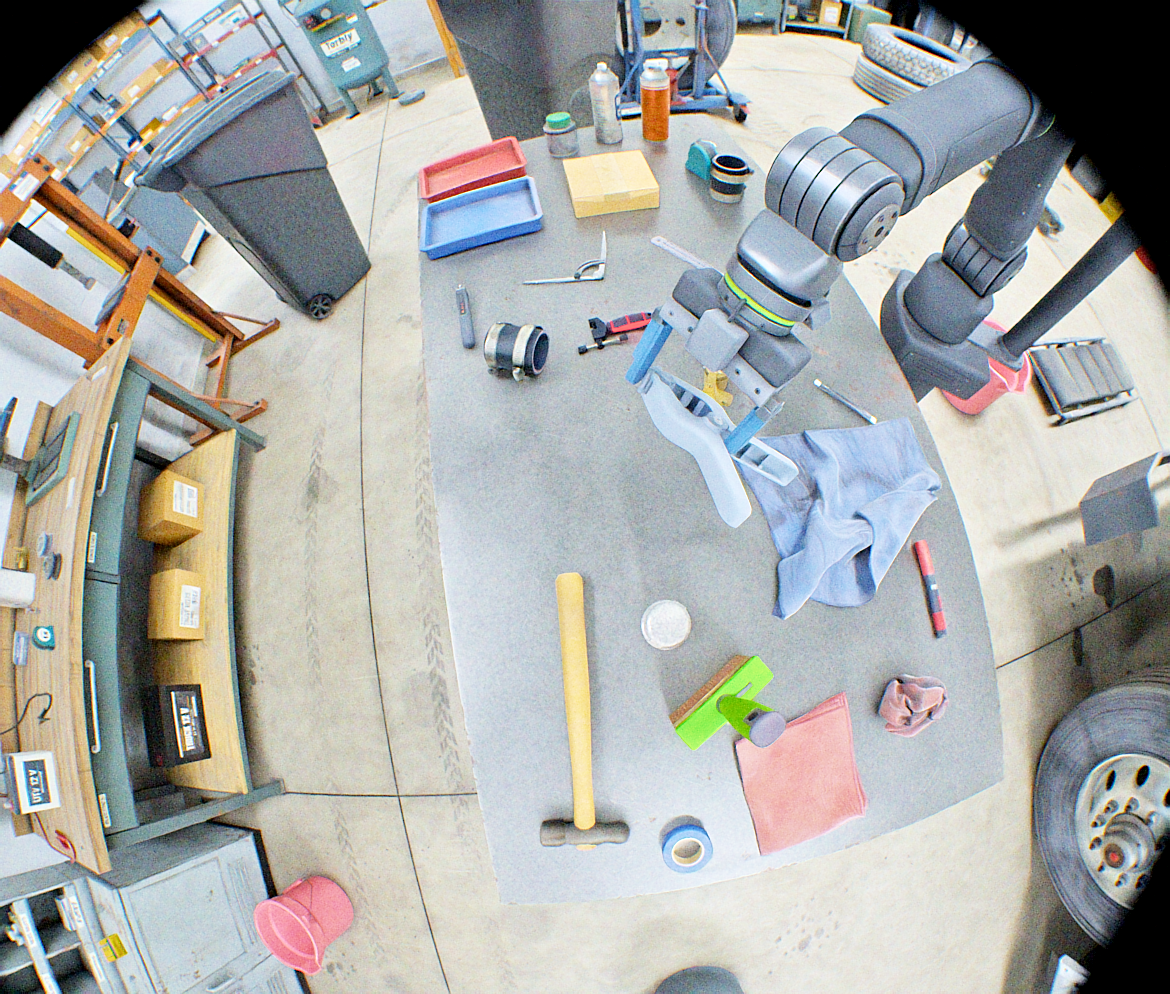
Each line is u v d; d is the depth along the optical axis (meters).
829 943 0.991
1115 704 0.561
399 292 1.855
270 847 1.482
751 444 0.354
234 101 0.800
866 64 1.389
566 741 0.523
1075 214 1.069
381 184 2.160
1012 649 1.026
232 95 0.813
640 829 0.483
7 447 0.917
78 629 0.807
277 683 1.600
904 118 0.113
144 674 1.513
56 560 0.818
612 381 0.597
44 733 0.757
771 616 0.498
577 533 0.567
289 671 1.597
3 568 0.773
